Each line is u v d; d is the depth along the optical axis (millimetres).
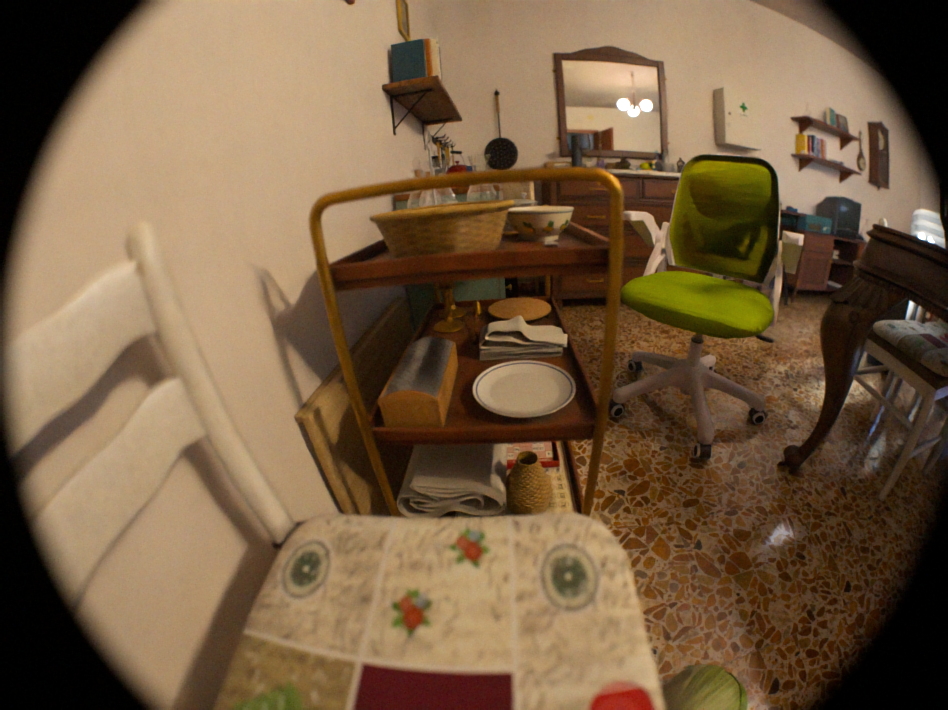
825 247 1911
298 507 515
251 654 183
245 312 427
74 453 157
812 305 2115
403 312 1097
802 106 1745
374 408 596
